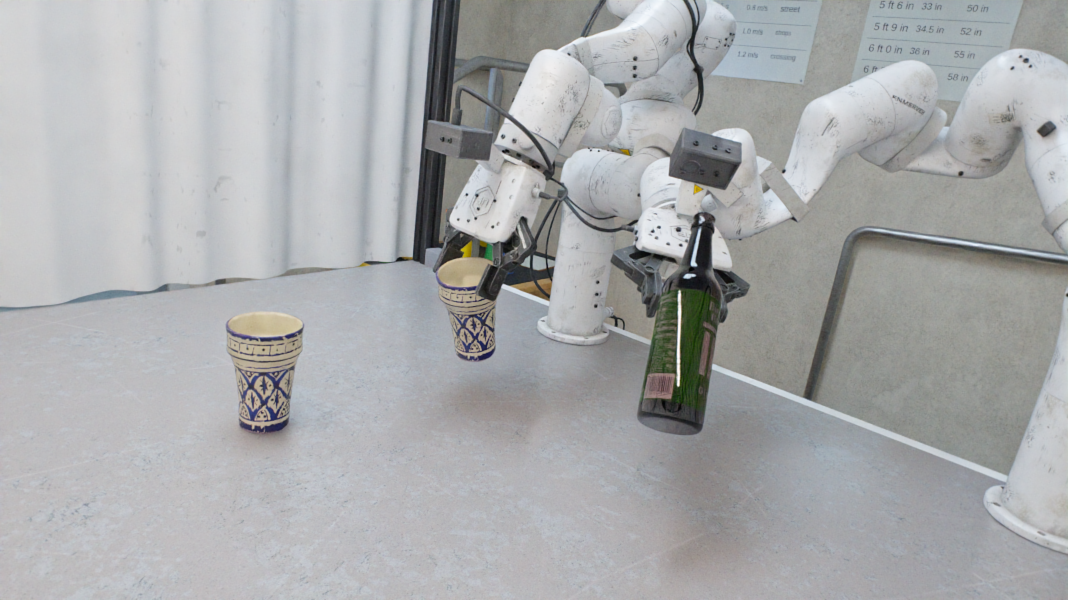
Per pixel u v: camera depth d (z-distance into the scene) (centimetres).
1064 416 73.1
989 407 240.3
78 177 103.0
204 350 94.9
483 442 80.8
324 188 134.5
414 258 152.5
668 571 62.7
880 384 262.3
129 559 55.4
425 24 141.0
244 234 124.4
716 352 303.7
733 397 102.9
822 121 87.1
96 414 75.6
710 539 68.2
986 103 84.2
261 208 123.6
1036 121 81.1
